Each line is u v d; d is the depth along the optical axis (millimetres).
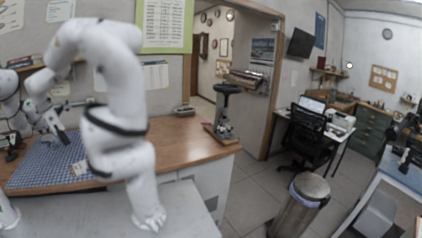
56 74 411
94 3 777
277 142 2268
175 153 814
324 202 725
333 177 1755
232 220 1308
